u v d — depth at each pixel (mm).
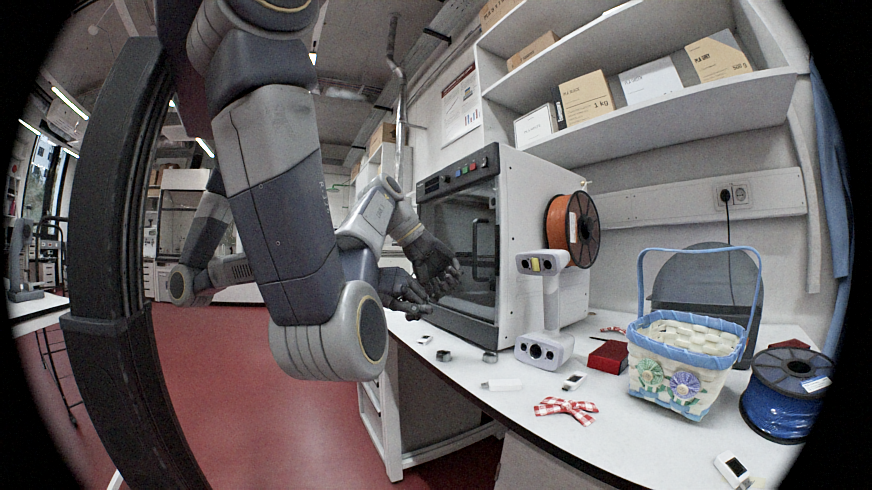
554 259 399
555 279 448
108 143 113
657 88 465
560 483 223
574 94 691
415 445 1002
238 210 150
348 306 179
